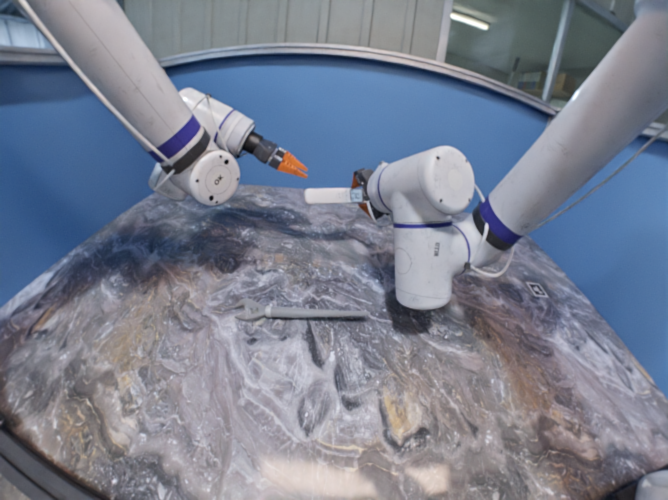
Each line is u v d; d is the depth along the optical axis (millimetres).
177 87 797
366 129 900
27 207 359
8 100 245
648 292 355
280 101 850
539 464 218
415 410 325
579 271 631
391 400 340
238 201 908
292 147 963
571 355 394
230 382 337
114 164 669
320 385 357
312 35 795
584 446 221
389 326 475
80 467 156
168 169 309
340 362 397
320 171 1019
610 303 479
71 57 132
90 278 455
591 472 183
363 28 762
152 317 410
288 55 738
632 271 414
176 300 461
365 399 341
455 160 285
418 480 230
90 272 472
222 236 691
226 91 822
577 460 206
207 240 665
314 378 366
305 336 437
